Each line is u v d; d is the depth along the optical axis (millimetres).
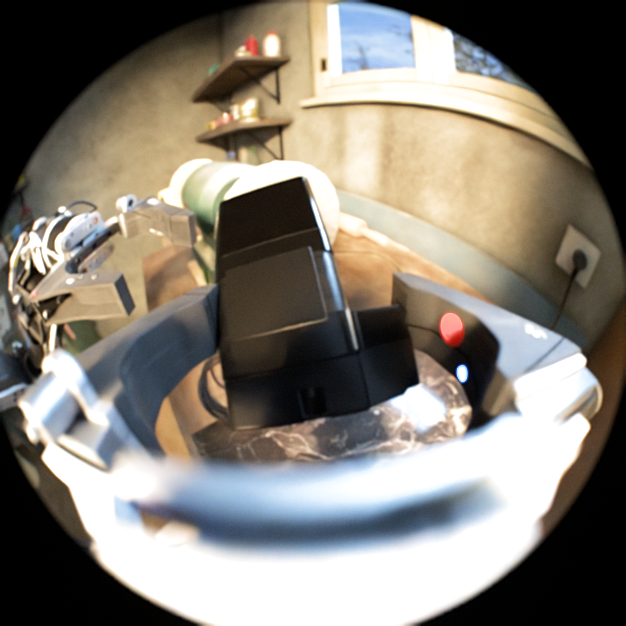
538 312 334
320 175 219
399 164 492
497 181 311
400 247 600
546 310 313
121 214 146
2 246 357
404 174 498
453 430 258
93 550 68
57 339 180
